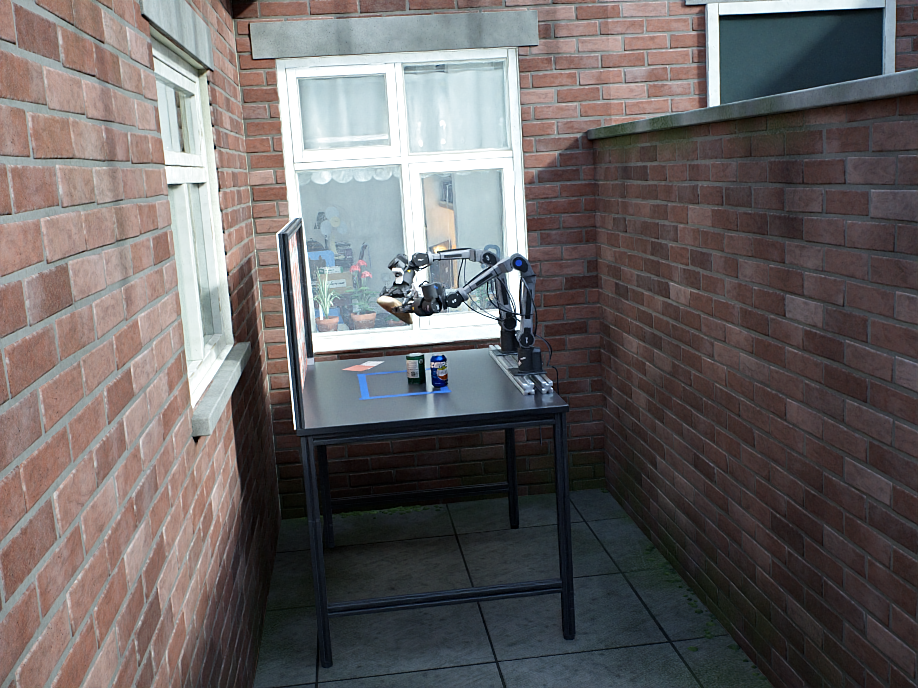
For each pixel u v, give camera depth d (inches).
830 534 103.93
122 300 74.27
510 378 148.86
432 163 187.27
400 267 154.45
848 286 96.14
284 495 192.38
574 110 186.94
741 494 128.01
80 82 66.75
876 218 90.20
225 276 141.66
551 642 136.87
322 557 131.00
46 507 52.69
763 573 122.59
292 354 125.78
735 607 133.39
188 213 118.35
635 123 156.77
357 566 167.62
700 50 187.86
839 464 100.88
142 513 74.56
